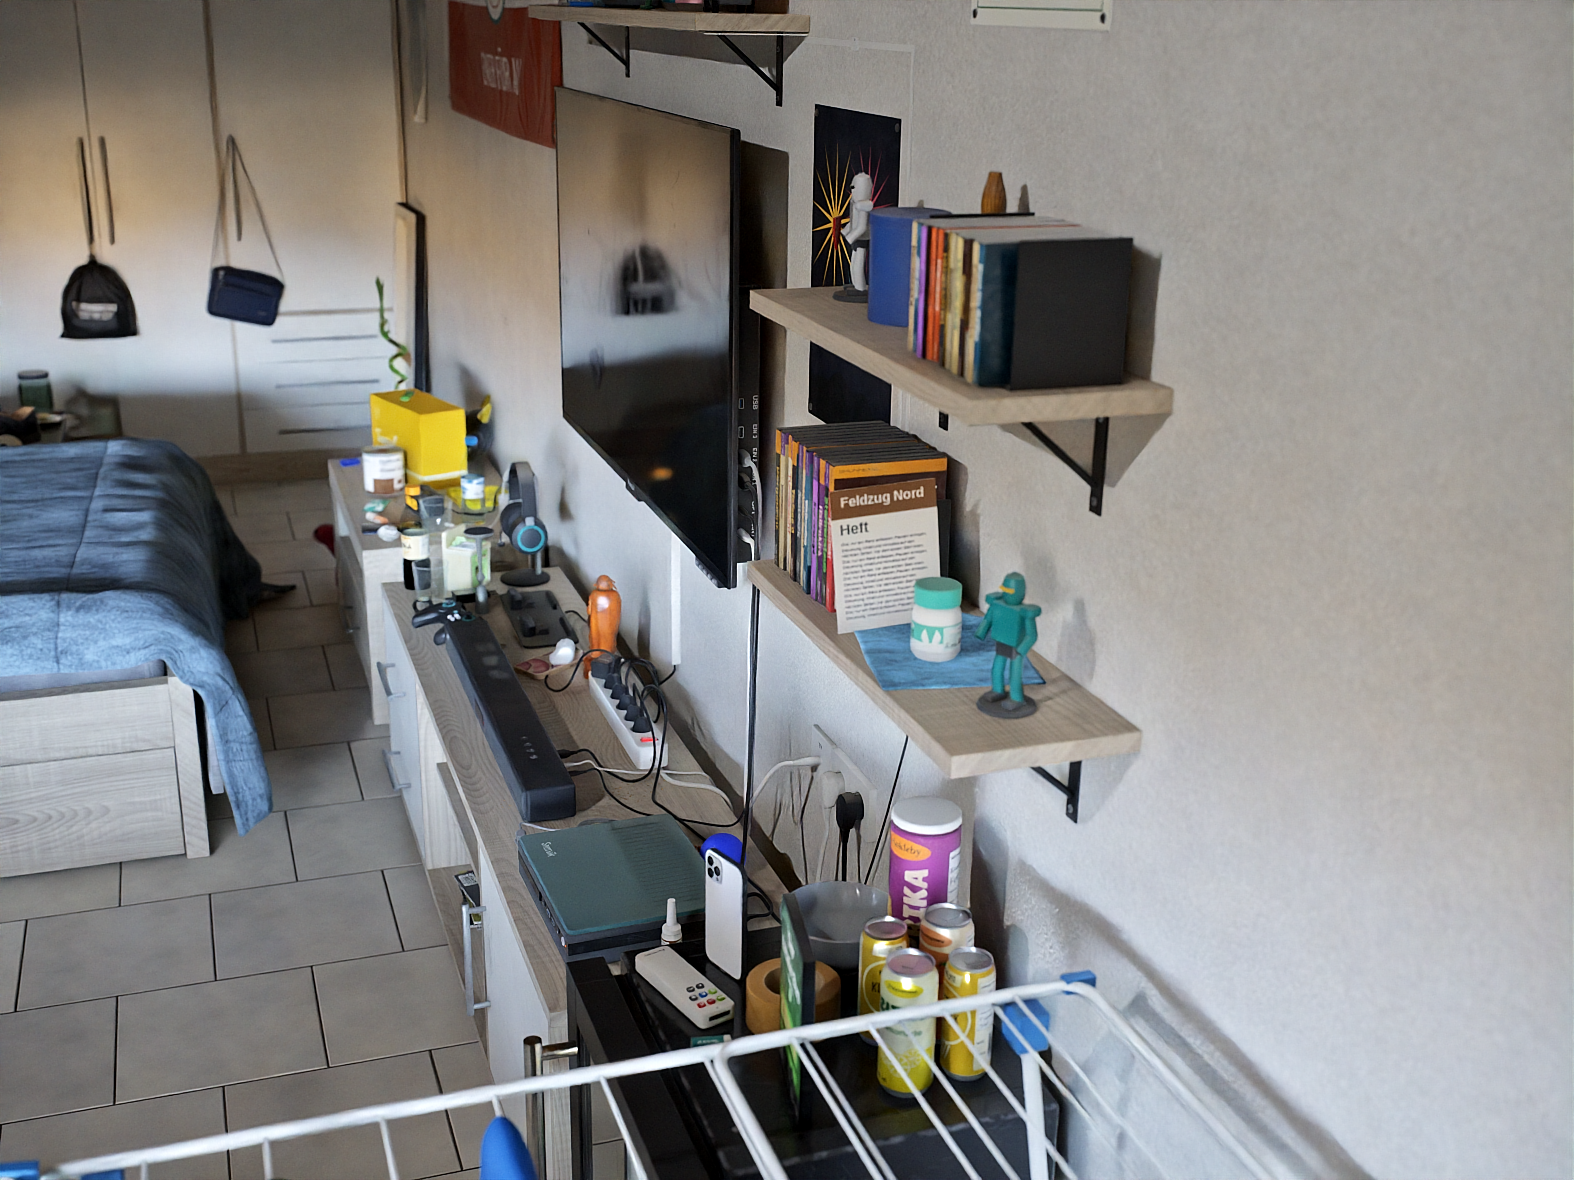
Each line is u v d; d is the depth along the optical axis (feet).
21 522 13.034
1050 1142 5.811
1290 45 4.353
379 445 15.285
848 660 5.905
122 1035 9.914
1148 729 5.334
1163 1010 5.405
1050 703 5.557
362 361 20.987
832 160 7.399
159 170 19.561
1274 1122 4.870
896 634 6.119
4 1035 9.889
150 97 19.295
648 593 11.200
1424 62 3.898
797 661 8.475
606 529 12.185
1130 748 5.364
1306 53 4.295
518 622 11.723
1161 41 4.909
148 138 19.419
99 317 19.500
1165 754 5.252
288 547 18.629
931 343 5.257
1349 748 4.391
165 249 19.843
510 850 8.664
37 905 11.295
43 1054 9.722
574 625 11.763
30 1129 9.081
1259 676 4.741
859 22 6.990
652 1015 6.238
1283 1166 4.847
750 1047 4.917
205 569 13.425
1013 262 4.858
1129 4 5.051
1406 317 4.036
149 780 11.662
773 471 8.556
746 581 9.151
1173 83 4.871
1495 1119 3.997
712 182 7.840
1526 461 3.714
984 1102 5.774
